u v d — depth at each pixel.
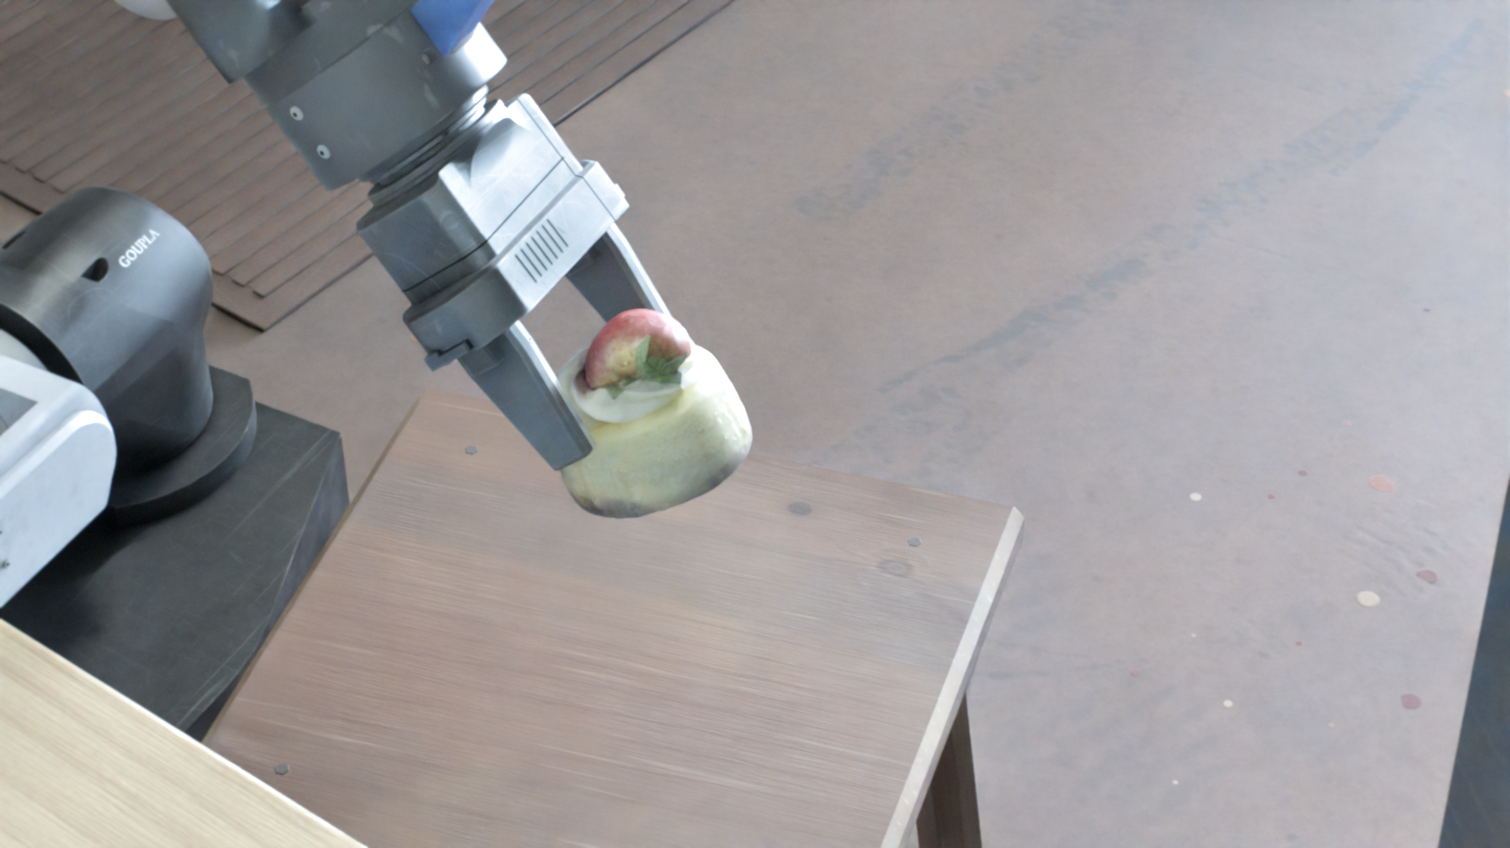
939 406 2.576
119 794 1.027
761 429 2.556
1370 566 2.426
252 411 2.283
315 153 1.227
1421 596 2.400
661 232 2.760
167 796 1.026
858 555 1.525
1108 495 2.491
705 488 1.260
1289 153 2.843
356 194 2.791
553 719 1.443
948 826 1.654
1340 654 2.353
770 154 2.848
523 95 1.268
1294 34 2.991
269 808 1.022
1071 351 2.629
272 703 1.452
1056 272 2.711
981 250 2.736
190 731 2.073
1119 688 2.328
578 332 2.654
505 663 1.471
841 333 2.650
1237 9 3.025
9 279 2.130
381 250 1.237
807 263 2.724
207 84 2.930
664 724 1.440
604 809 1.400
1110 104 2.904
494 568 1.520
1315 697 2.319
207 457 2.244
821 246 2.742
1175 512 2.475
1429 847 2.205
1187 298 2.682
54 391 2.070
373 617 1.495
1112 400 2.580
